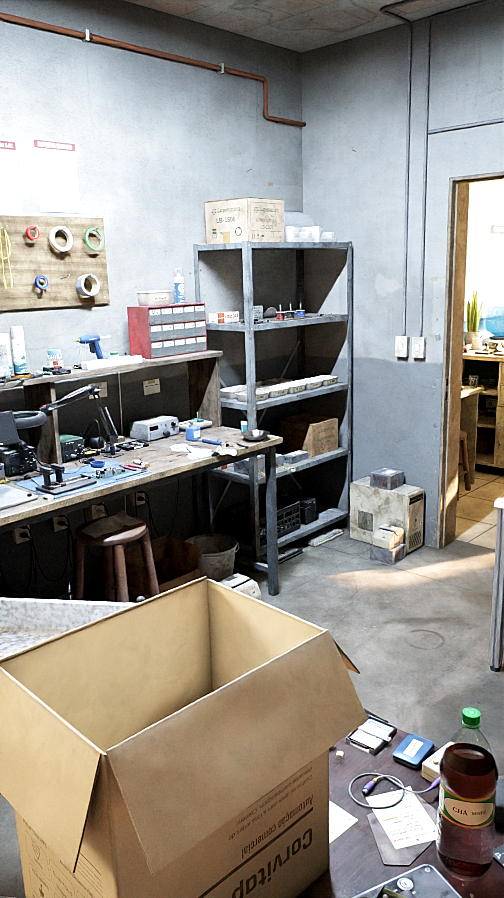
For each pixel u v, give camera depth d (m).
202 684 1.525
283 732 1.120
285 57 4.194
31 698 1.093
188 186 3.809
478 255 6.259
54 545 3.527
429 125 3.828
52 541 3.515
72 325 3.421
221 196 3.989
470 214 6.052
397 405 4.310
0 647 1.947
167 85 3.617
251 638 1.415
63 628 2.016
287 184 4.364
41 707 1.071
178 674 1.471
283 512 4.228
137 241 3.623
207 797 1.007
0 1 2.953
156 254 3.721
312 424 4.346
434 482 4.240
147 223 3.651
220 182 3.969
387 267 4.171
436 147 3.826
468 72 3.633
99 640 1.320
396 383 4.284
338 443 4.675
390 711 2.768
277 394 4.036
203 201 3.900
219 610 1.476
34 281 3.228
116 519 3.104
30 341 3.274
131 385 3.727
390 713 2.755
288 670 1.172
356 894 1.324
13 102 3.055
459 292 4.036
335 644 1.294
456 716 2.725
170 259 3.793
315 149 4.349
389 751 1.708
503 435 5.575
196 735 1.036
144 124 3.551
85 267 3.409
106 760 0.958
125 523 3.085
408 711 2.764
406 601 3.659
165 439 3.594
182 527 4.142
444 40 3.684
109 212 3.479
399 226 4.066
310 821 1.312
